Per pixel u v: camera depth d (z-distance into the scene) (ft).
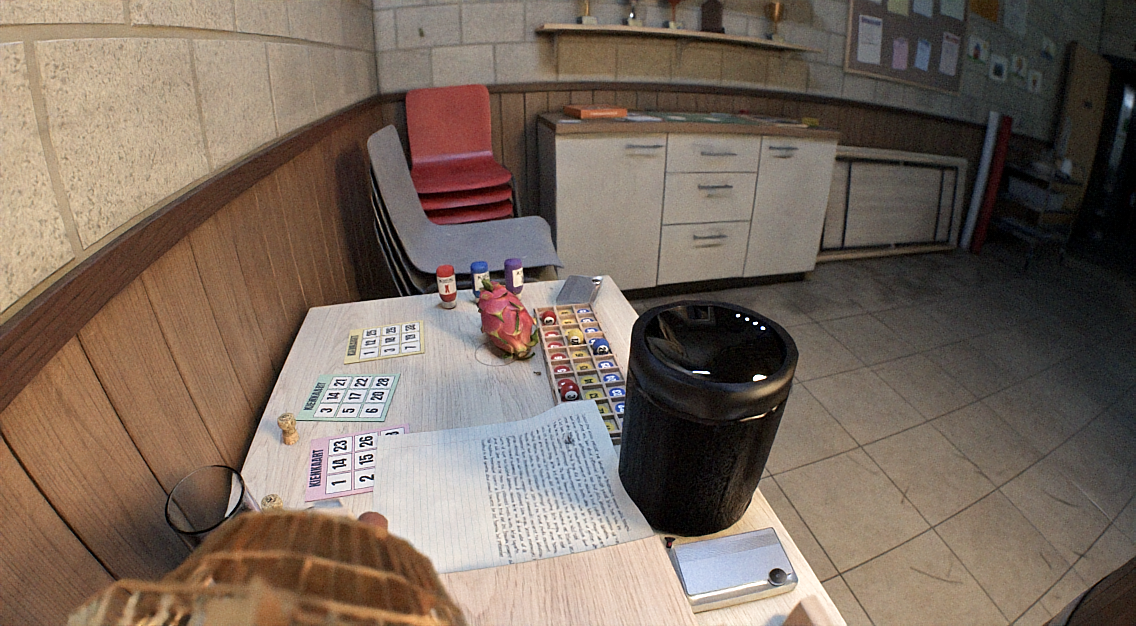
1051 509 3.534
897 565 3.463
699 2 6.976
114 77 1.049
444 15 6.365
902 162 9.174
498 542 1.448
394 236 3.866
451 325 2.653
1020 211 11.186
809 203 7.634
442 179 6.017
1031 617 2.600
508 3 6.476
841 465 4.647
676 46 7.299
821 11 7.356
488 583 1.233
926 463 4.499
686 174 6.927
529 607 1.168
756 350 1.324
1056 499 3.626
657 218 7.177
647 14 6.945
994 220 10.472
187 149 1.568
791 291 8.326
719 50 7.455
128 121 1.157
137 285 1.201
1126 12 7.341
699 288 8.243
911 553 3.541
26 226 0.736
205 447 1.503
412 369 2.288
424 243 4.462
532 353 2.278
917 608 3.042
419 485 1.649
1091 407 4.809
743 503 1.411
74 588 0.688
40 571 0.601
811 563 3.649
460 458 1.778
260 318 2.203
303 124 3.129
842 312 7.621
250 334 2.062
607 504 1.580
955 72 8.423
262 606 0.277
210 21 1.643
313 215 3.259
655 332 1.401
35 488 0.661
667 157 6.739
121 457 1.012
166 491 1.206
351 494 1.593
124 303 1.127
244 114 2.115
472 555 1.400
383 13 6.142
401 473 1.692
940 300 8.010
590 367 2.233
